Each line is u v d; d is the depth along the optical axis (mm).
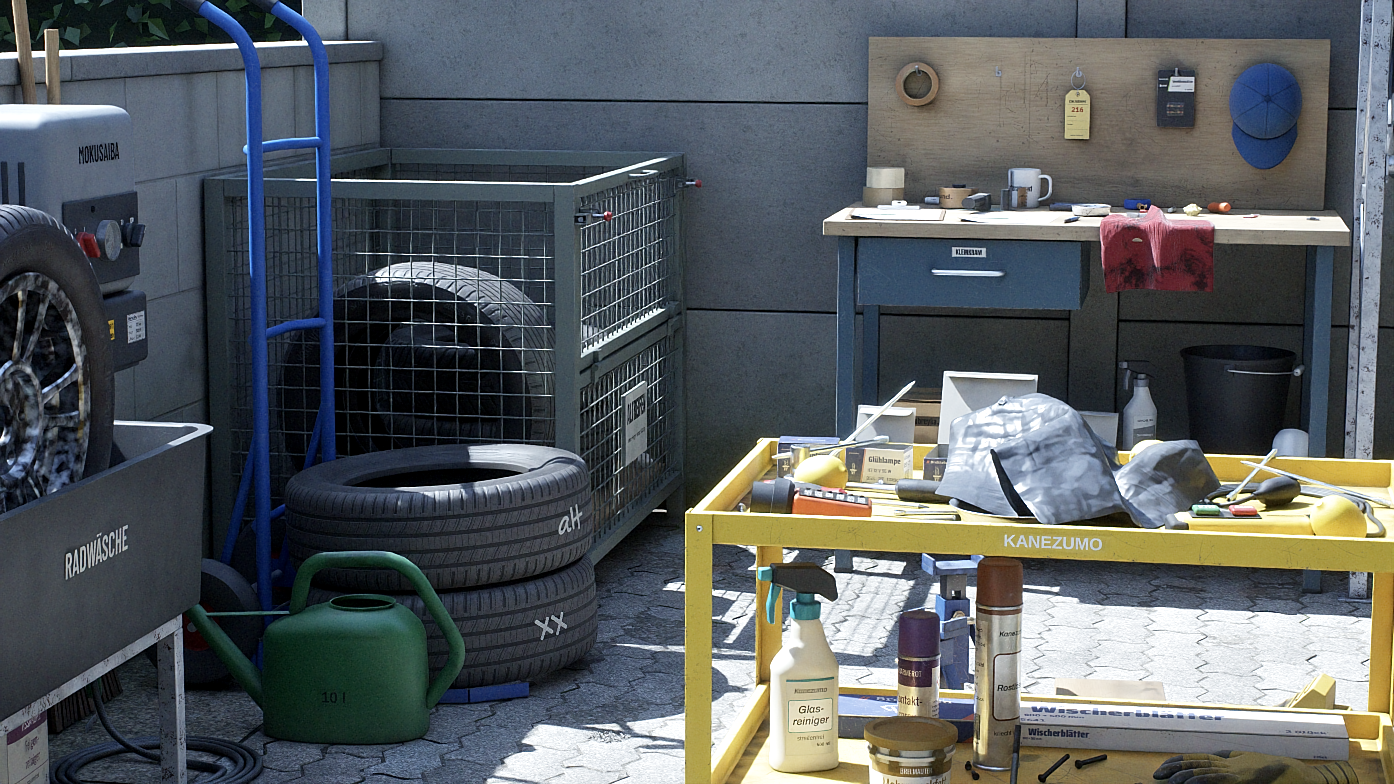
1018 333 6585
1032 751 3113
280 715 4714
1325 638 5518
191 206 5550
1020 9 6463
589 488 5198
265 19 7931
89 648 3643
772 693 3027
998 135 6441
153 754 4578
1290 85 6205
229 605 5019
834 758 3036
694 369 6761
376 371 6753
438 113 6790
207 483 5692
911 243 5976
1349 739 3169
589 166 6648
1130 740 3115
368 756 4631
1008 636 3008
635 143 6701
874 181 6370
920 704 3045
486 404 6124
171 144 5430
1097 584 6022
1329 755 3080
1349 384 6181
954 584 4753
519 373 5567
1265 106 6191
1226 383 6114
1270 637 5521
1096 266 6504
